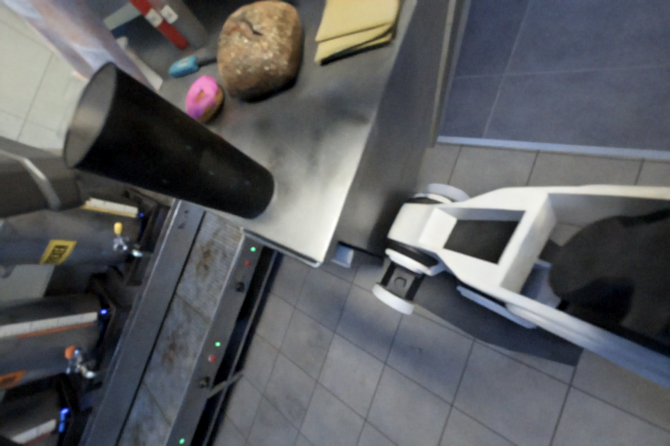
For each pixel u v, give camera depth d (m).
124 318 0.904
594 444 0.655
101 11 0.756
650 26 0.775
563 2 0.911
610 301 0.178
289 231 0.297
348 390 1.009
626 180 0.730
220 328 0.934
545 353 0.625
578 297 0.192
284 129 0.341
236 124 0.403
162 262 0.938
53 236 0.659
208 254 0.974
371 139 0.284
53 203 0.186
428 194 0.472
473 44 1.050
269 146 0.350
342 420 0.996
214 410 1.161
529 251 0.267
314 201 0.288
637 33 0.787
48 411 0.852
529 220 0.245
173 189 0.209
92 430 0.898
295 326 1.202
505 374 0.775
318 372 1.092
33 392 0.973
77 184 0.193
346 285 1.112
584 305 0.199
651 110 0.734
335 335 1.088
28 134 0.779
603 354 0.177
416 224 0.437
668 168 0.692
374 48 0.291
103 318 0.870
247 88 0.350
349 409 0.992
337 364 1.056
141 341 0.964
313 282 1.203
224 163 0.232
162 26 0.522
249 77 0.331
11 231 0.589
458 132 1.004
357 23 0.283
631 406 0.638
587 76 0.829
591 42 0.843
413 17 0.281
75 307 0.827
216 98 0.416
